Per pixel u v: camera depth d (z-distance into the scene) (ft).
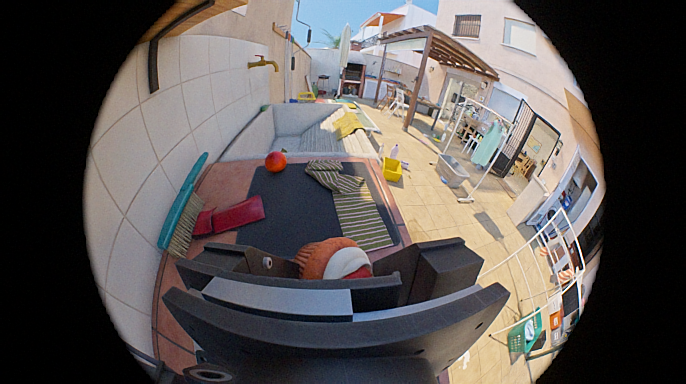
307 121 3.536
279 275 0.283
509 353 1.317
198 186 1.046
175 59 0.333
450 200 5.863
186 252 0.659
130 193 0.313
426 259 0.167
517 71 3.974
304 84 11.008
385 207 1.125
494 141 4.052
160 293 0.402
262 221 0.919
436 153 8.912
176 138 0.723
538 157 10.037
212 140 1.284
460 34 7.535
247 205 0.920
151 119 0.388
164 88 0.392
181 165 0.846
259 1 0.820
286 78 3.673
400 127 11.152
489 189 7.261
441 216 5.159
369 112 12.910
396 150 6.586
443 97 14.889
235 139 1.780
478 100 9.642
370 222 1.009
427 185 6.313
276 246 0.824
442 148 9.817
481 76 8.094
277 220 0.941
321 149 2.555
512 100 6.088
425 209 5.299
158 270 0.489
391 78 17.159
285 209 1.007
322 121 3.462
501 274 3.531
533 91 3.456
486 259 3.987
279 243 0.840
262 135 2.671
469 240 4.519
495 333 1.976
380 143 8.412
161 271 0.497
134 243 0.319
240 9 0.621
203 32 0.423
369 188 1.243
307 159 1.438
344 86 17.513
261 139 2.640
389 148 8.139
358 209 1.072
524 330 1.278
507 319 2.301
